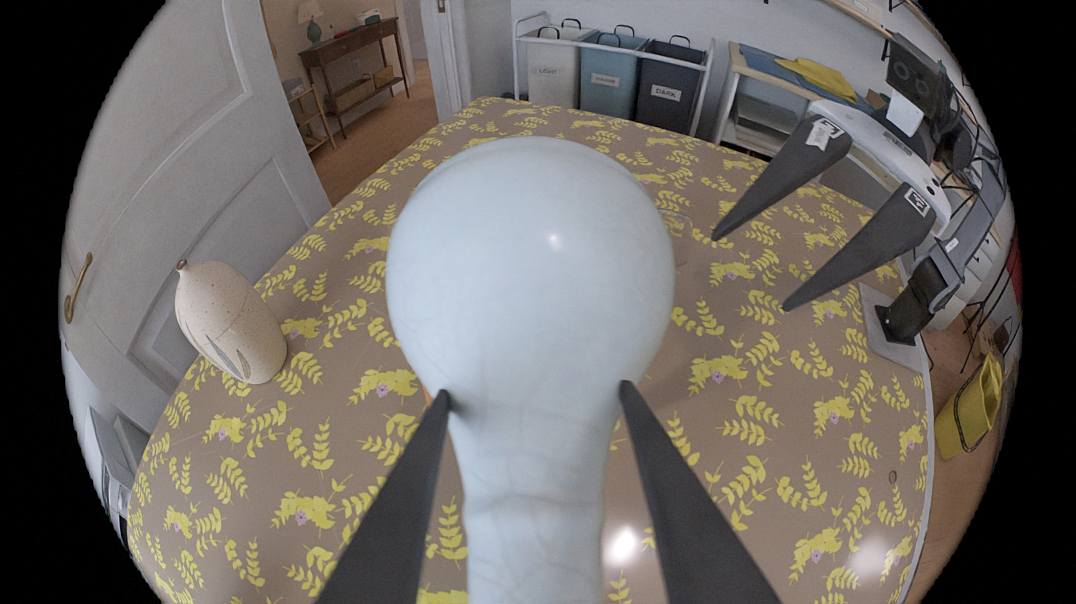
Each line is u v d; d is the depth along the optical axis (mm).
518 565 87
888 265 546
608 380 117
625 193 125
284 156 812
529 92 1643
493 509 97
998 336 974
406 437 376
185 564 220
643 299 122
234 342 326
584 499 102
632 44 1499
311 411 388
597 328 113
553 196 113
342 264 540
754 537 297
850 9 708
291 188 875
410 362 140
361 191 666
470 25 1409
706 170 706
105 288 312
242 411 379
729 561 61
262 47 591
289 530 296
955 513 609
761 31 1208
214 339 303
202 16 339
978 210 220
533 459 102
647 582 281
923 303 357
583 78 1474
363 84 2388
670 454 91
